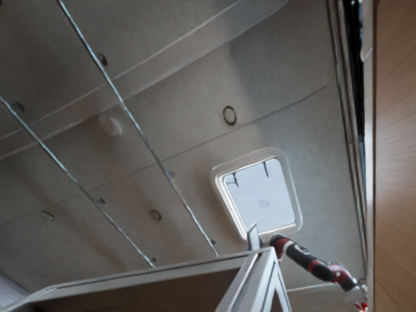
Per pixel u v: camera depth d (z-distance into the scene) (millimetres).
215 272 224
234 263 234
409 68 142
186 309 321
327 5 716
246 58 851
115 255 1558
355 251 1389
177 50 841
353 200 1143
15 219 1343
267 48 825
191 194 1258
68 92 959
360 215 1192
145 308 319
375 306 409
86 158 1137
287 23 771
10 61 894
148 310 322
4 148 1084
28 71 914
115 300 255
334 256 1483
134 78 907
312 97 898
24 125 990
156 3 775
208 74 895
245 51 838
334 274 794
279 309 267
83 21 816
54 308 266
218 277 229
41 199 1272
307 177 1137
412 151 161
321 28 747
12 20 819
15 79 930
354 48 741
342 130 936
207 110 980
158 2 773
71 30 833
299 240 1428
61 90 955
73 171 1179
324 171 1098
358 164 1000
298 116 959
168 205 1308
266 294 192
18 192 1239
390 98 175
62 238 1444
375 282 365
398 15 140
